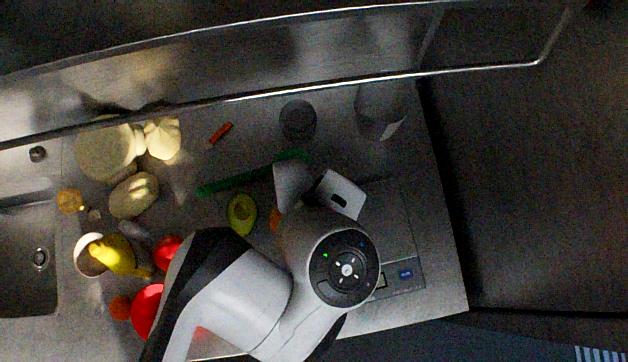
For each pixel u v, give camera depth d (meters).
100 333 0.802
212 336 0.814
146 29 0.323
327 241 0.352
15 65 0.312
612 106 0.388
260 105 0.948
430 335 1.684
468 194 0.833
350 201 0.505
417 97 0.968
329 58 0.878
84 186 0.884
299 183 0.543
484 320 0.833
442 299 0.850
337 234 0.357
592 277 0.461
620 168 0.391
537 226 0.583
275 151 0.921
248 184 0.899
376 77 0.414
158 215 0.874
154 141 0.872
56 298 0.973
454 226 0.941
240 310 0.362
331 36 0.798
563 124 0.483
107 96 0.838
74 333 0.799
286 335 0.370
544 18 0.476
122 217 0.841
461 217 0.890
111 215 0.869
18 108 0.787
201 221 0.874
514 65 0.427
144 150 0.893
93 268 0.823
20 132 0.887
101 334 0.802
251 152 0.918
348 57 0.887
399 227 0.848
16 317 0.953
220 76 0.866
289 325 0.367
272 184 0.901
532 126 0.557
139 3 0.330
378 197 0.862
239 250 0.381
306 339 0.374
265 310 0.369
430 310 0.843
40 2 0.330
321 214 0.406
